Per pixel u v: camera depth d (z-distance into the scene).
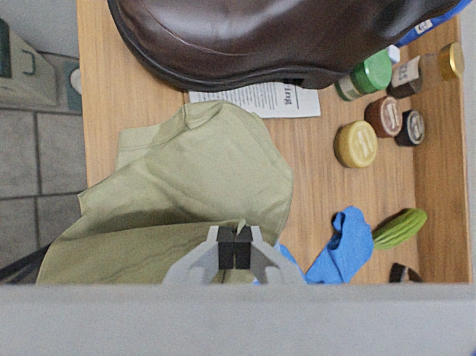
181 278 0.055
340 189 0.264
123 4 0.109
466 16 0.298
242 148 0.132
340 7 0.124
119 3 0.111
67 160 0.798
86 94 0.136
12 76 0.568
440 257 0.332
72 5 0.579
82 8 0.136
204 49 0.129
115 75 0.145
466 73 0.301
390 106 0.281
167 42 0.119
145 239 0.104
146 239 0.104
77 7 0.136
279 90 0.210
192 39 0.122
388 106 0.278
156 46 0.121
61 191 0.788
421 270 0.360
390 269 0.319
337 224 0.244
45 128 0.769
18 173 0.732
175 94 0.165
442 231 0.328
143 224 0.143
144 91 0.154
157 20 0.110
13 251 0.721
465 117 0.305
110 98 0.143
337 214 0.250
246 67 0.158
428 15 0.133
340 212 0.249
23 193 0.737
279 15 0.121
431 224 0.341
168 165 0.121
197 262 0.064
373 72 0.222
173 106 0.164
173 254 0.099
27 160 0.744
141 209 0.139
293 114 0.219
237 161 0.131
